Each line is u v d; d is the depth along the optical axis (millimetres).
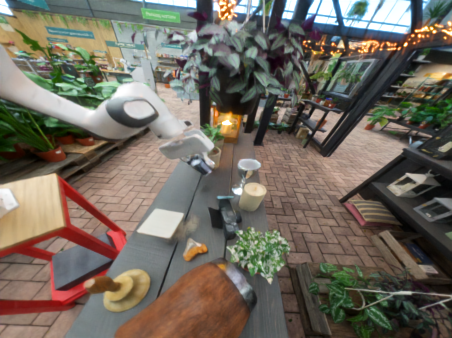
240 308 223
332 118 5763
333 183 2143
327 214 1641
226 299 220
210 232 445
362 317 672
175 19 5423
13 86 262
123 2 7817
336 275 743
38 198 553
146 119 355
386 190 1386
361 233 1474
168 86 8413
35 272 985
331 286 733
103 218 974
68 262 866
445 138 1266
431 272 1097
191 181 631
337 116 6169
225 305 214
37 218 488
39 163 1536
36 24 8508
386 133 4660
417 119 3988
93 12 8131
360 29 1591
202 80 910
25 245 445
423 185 1385
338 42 5367
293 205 1707
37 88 299
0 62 229
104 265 882
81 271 836
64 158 1622
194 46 381
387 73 1842
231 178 674
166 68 9888
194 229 448
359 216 1577
